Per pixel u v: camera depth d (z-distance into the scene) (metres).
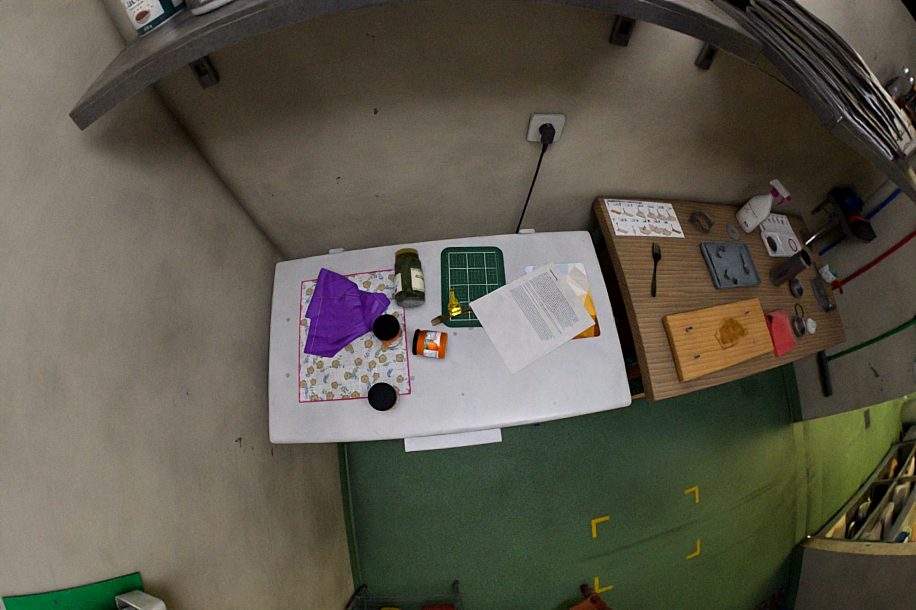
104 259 0.368
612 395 0.833
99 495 0.290
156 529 0.390
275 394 0.850
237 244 0.833
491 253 0.961
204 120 0.547
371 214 1.006
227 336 0.764
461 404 0.838
